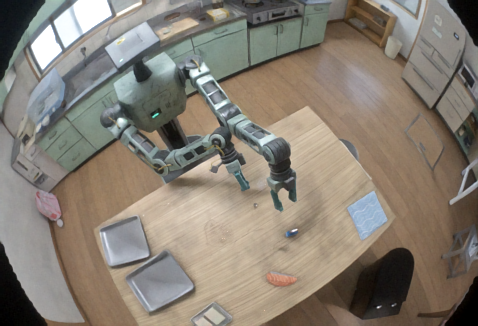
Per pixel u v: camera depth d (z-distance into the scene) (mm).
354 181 988
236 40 1985
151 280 816
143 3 1497
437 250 1443
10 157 1130
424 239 1539
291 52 2628
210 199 983
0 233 416
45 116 1311
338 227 900
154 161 888
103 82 1472
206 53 1937
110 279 1526
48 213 1558
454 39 1018
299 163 1041
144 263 821
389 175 1878
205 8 1869
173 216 953
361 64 2594
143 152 879
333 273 811
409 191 1785
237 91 2369
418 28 1964
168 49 1660
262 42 2178
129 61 639
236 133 808
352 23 3045
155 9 1648
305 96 2313
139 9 1427
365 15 2660
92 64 1617
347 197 957
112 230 917
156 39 662
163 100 923
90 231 1730
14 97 975
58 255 1539
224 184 1012
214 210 961
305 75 2462
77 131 1648
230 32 1861
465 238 1377
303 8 1989
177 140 1528
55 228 1712
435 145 2001
